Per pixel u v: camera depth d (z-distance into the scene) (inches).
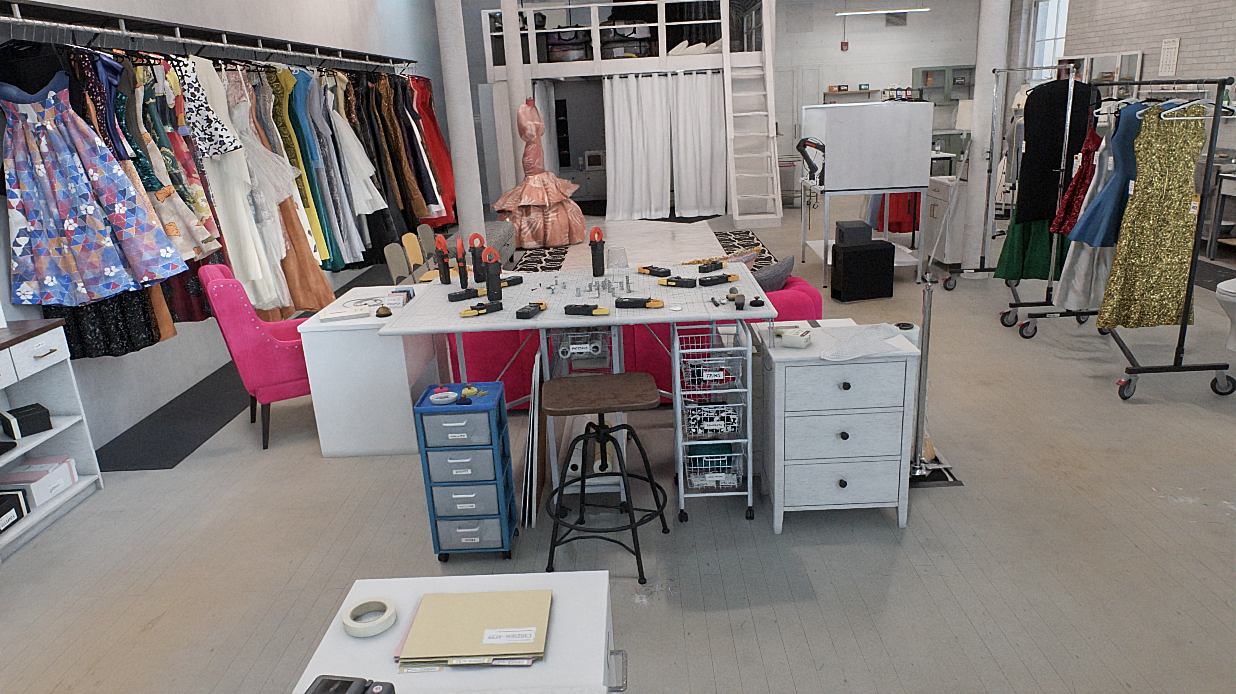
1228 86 320.06
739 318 128.69
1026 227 238.36
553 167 539.01
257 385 175.03
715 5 483.25
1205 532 128.13
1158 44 368.44
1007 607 112.89
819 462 131.00
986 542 128.99
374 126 337.72
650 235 425.79
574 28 450.44
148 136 178.83
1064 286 206.15
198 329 230.67
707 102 464.44
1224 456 152.64
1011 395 187.64
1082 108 201.11
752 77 460.68
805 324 162.95
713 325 144.57
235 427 194.06
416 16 485.13
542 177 407.52
